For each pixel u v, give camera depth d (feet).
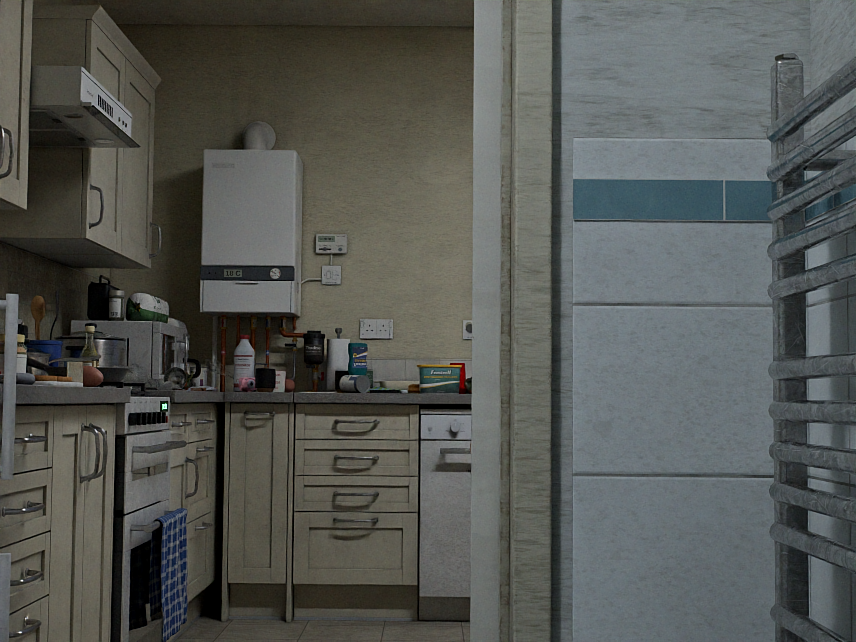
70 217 13.643
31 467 9.080
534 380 4.896
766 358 4.930
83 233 13.636
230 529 16.705
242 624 16.450
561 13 5.046
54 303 15.987
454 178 18.909
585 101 5.023
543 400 4.891
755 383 4.924
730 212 4.961
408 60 19.025
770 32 5.037
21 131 11.449
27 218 13.644
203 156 17.963
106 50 14.410
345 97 18.994
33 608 9.153
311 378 18.710
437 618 16.852
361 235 18.863
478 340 5.385
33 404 9.323
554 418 4.946
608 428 4.916
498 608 5.121
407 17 18.631
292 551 16.760
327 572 16.664
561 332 4.967
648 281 4.951
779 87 4.423
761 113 5.017
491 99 5.445
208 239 17.880
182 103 19.001
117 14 18.608
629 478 4.903
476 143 5.440
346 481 16.738
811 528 4.876
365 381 17.000
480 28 5.470
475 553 5.330
